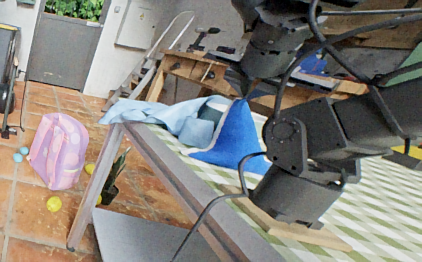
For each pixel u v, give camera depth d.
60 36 3.673
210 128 0.482
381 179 0.535
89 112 3.030
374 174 0.558
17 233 1.096
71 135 1.282
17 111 2.593
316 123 0.271
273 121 0.303
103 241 0.842
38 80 3.949
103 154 0.867
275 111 0.303
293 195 0.287
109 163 0.874
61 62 3.816
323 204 0.276
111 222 0.937
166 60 2.240
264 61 0.372
